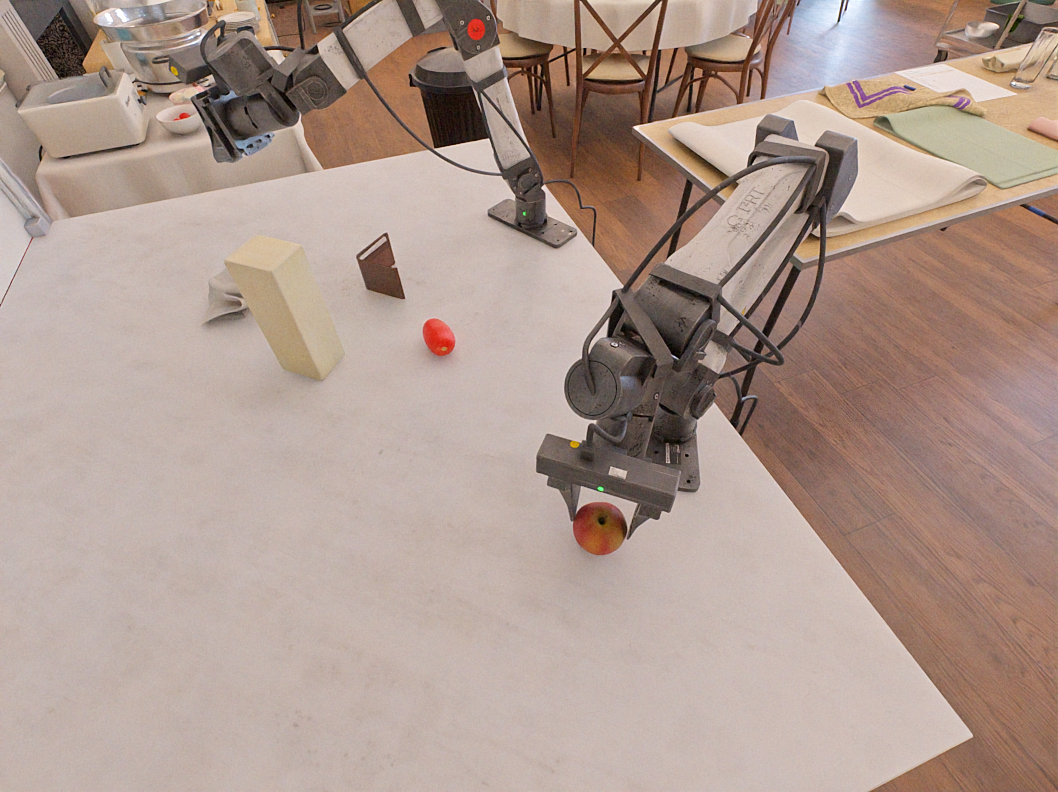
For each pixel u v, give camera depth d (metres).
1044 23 3.419
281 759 0.501
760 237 0.471
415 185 1.216
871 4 4.885
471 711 0.522
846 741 0.496
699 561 0.614
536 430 0.746
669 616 0.575
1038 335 2.021
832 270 2.323
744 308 0.601
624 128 3.330
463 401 0.785
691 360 0.494
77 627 0.588
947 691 1.257
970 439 1.722
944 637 1.335
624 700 0.524
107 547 0.650
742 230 0.494
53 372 0.853
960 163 1.379
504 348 0.856
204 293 0.976
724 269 0.481
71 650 0.572
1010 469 1.644
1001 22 3.610
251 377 0.832
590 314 0.903
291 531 0.656
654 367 0.474
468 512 0.665
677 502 0.665
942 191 1.249
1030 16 3.734
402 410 0.777
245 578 0.618
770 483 0.678
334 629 0.577
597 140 3.232
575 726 0.511
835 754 0.490
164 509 0.682
